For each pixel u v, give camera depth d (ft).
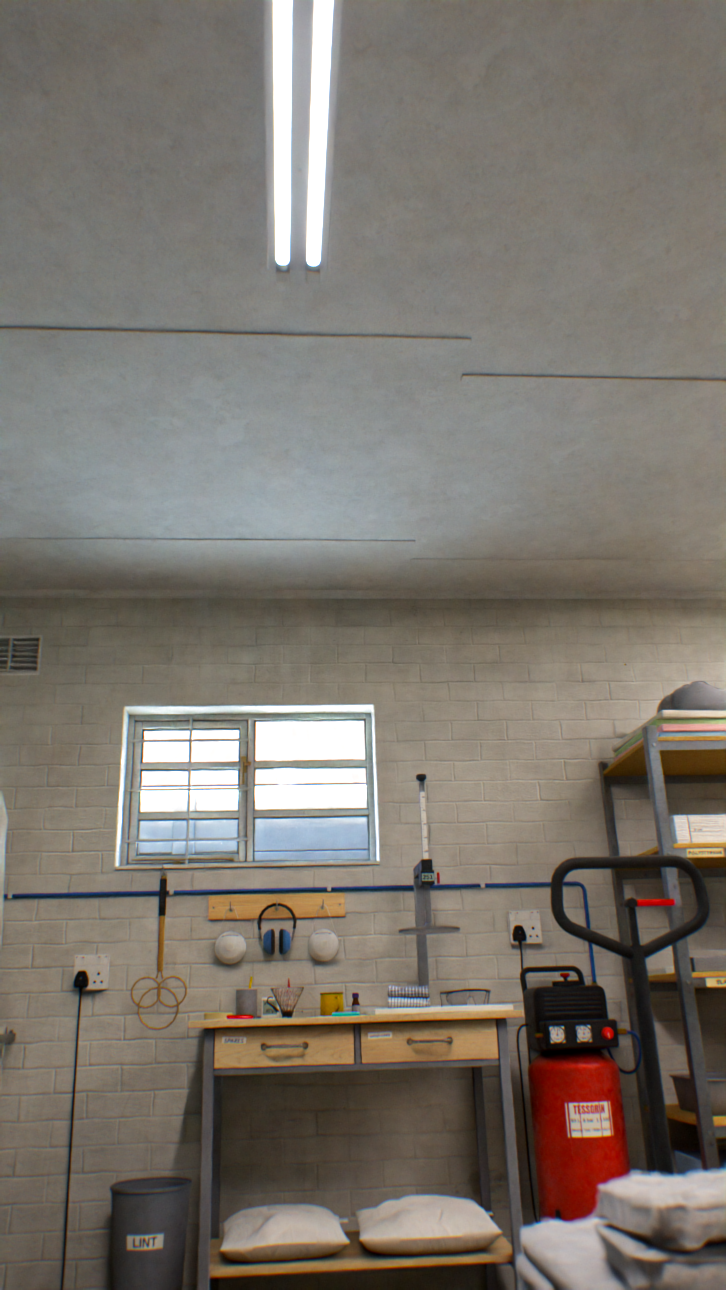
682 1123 11.658
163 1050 11.522
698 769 12.840
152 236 7.450
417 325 8.510
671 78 6.314
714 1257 3.695
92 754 12.727
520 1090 11.655
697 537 12.557
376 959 12.071
